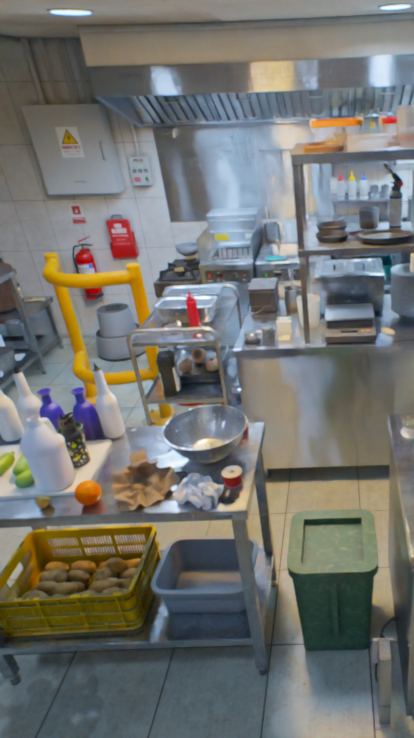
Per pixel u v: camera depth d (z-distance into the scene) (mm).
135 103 3895
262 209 4582
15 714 2063
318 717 1990
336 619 2080
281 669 2156
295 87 3369
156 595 2216
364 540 2069
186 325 2939
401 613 1911
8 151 4388
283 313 3122
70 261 4821
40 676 2187
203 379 3054
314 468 3267
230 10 2738
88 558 2375
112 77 3355
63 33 3698
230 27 3219
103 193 4533
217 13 2835
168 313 2924
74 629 2085
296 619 2351
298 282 4130
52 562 2313
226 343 4367
